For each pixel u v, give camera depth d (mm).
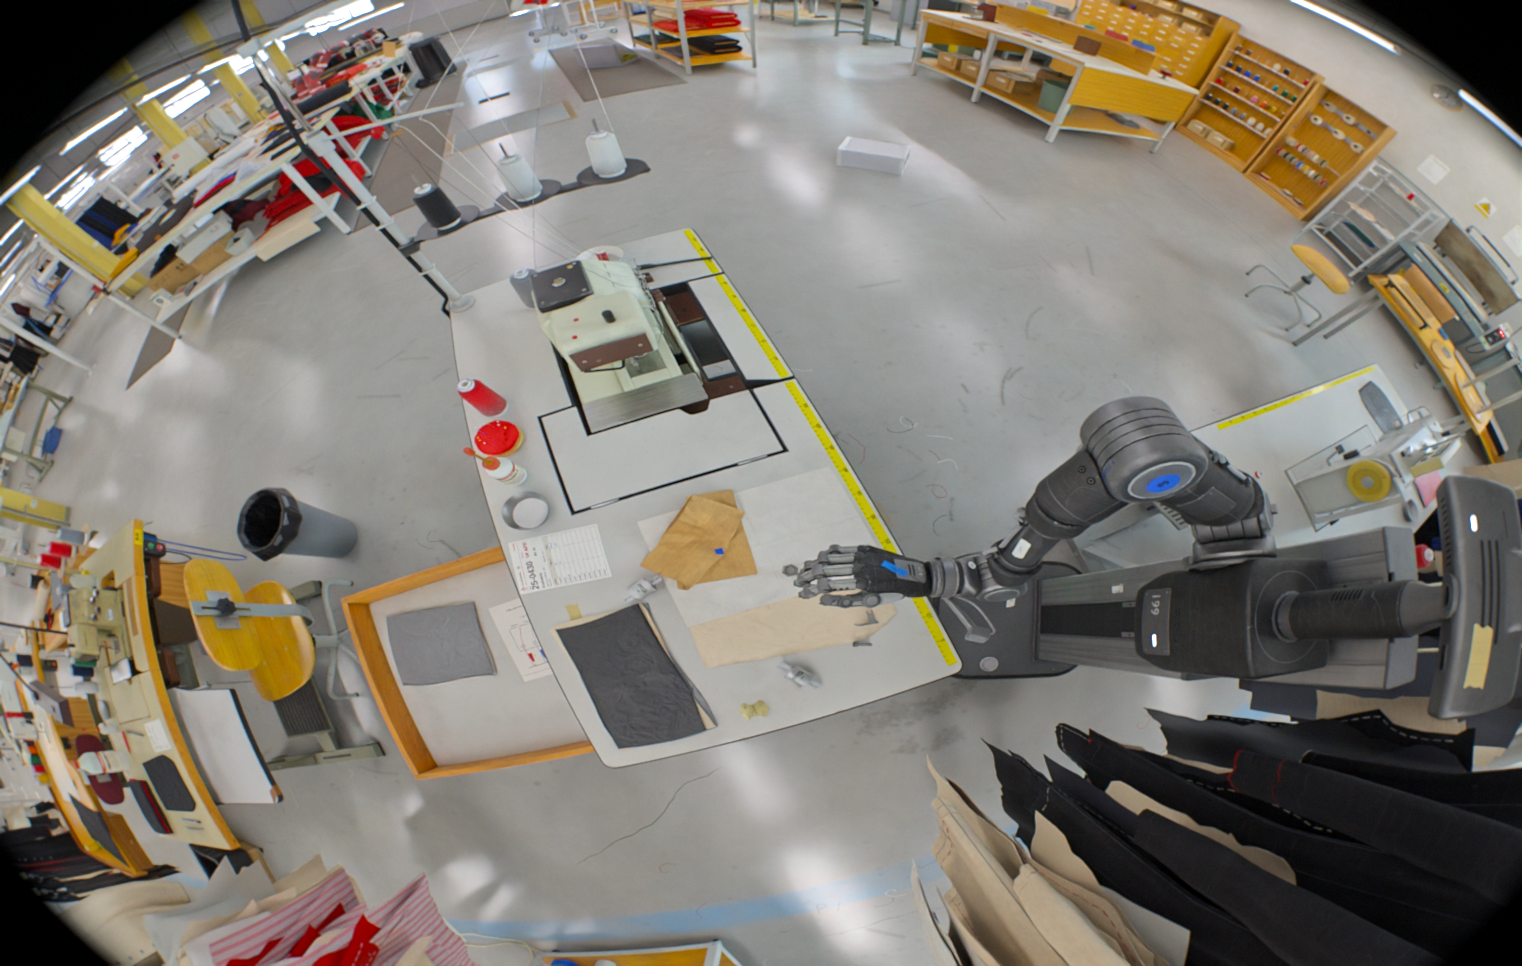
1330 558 425
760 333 877
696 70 2678
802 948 1155
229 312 1989
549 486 801
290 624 1026
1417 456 552
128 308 1387
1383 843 170
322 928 483
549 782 1350
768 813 1331
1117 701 1408
